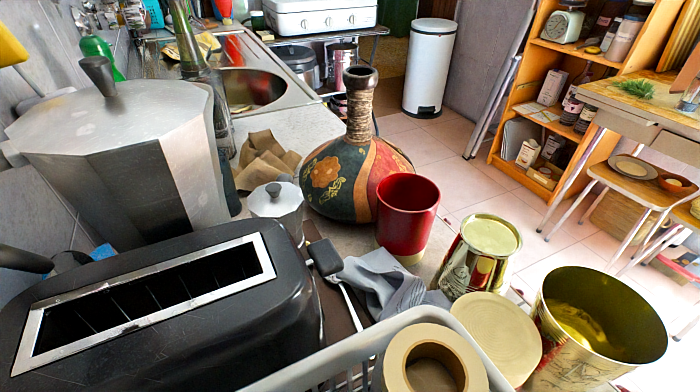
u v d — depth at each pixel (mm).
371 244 488
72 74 553
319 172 492
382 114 2766
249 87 1158
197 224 279
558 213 1811
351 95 444
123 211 232
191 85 280
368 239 496
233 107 1190
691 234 1593
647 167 1351
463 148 2345
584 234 1686
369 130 485
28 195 324
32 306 196
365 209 472
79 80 579
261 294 205
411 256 442
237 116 809
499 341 264
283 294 206
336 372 224
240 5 1811
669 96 1174
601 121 1262
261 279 213
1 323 189
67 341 208
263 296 204
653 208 1189
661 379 1140
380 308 364
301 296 211
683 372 1159
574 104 1645
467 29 2460
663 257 1494
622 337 290
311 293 221
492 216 353
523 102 1962
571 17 1519
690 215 1140
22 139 205
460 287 349
